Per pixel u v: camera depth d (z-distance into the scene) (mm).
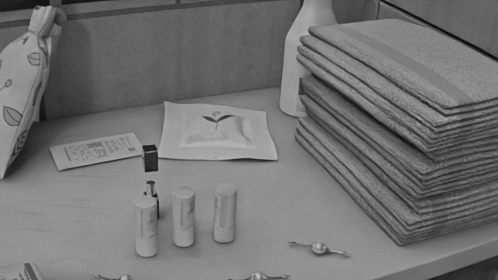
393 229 701
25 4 812
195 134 862
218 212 665
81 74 900
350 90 740
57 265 636
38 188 754
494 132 678
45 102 897
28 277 572
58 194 746
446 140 645
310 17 886
